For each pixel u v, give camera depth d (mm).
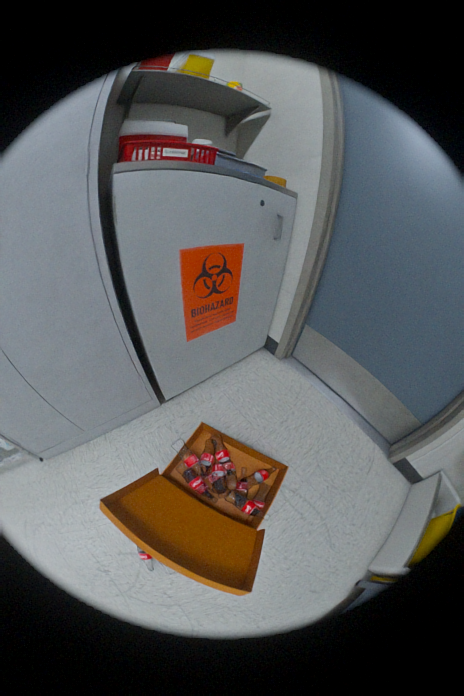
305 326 895
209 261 487
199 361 758
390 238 344
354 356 693
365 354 635
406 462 381
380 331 537
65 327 306
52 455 417
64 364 346
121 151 177
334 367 817
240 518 416
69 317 304
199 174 287
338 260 588
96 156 121
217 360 847
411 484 302
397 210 253
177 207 324
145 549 148
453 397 208
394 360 504
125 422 664
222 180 328
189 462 480
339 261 587
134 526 208
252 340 956
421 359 376
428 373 347
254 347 1024
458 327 181
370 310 551
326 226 512
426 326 331
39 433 336
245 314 769
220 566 161
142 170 215
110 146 246
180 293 495
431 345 322
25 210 86
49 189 102
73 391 405
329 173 335
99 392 485
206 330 668
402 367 471
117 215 252
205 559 177
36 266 180
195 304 557
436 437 236
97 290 325
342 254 559
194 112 266
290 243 669
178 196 304
